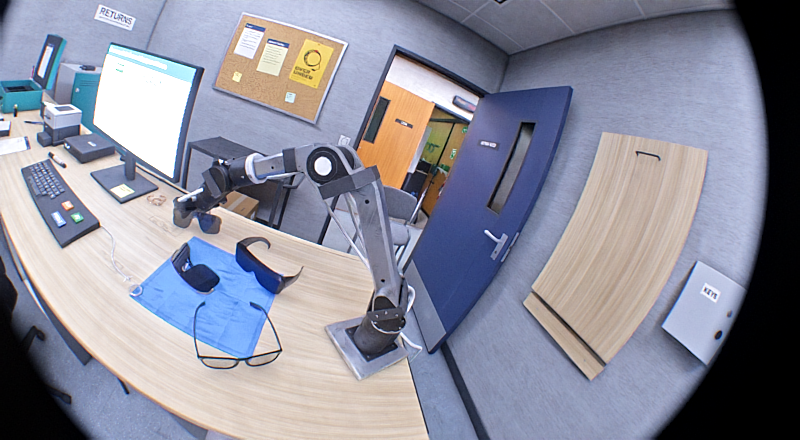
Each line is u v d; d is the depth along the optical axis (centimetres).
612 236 57.7
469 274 131.3
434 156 554.6
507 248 111.1
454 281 142.1
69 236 17.0
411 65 325.0
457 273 143.2
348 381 28.4
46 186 16.6
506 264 120.8
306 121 181.8
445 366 115.8
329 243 237.1
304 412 19.8
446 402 84.3
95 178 35.6
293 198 193.4
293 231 199.5
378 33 173.2
